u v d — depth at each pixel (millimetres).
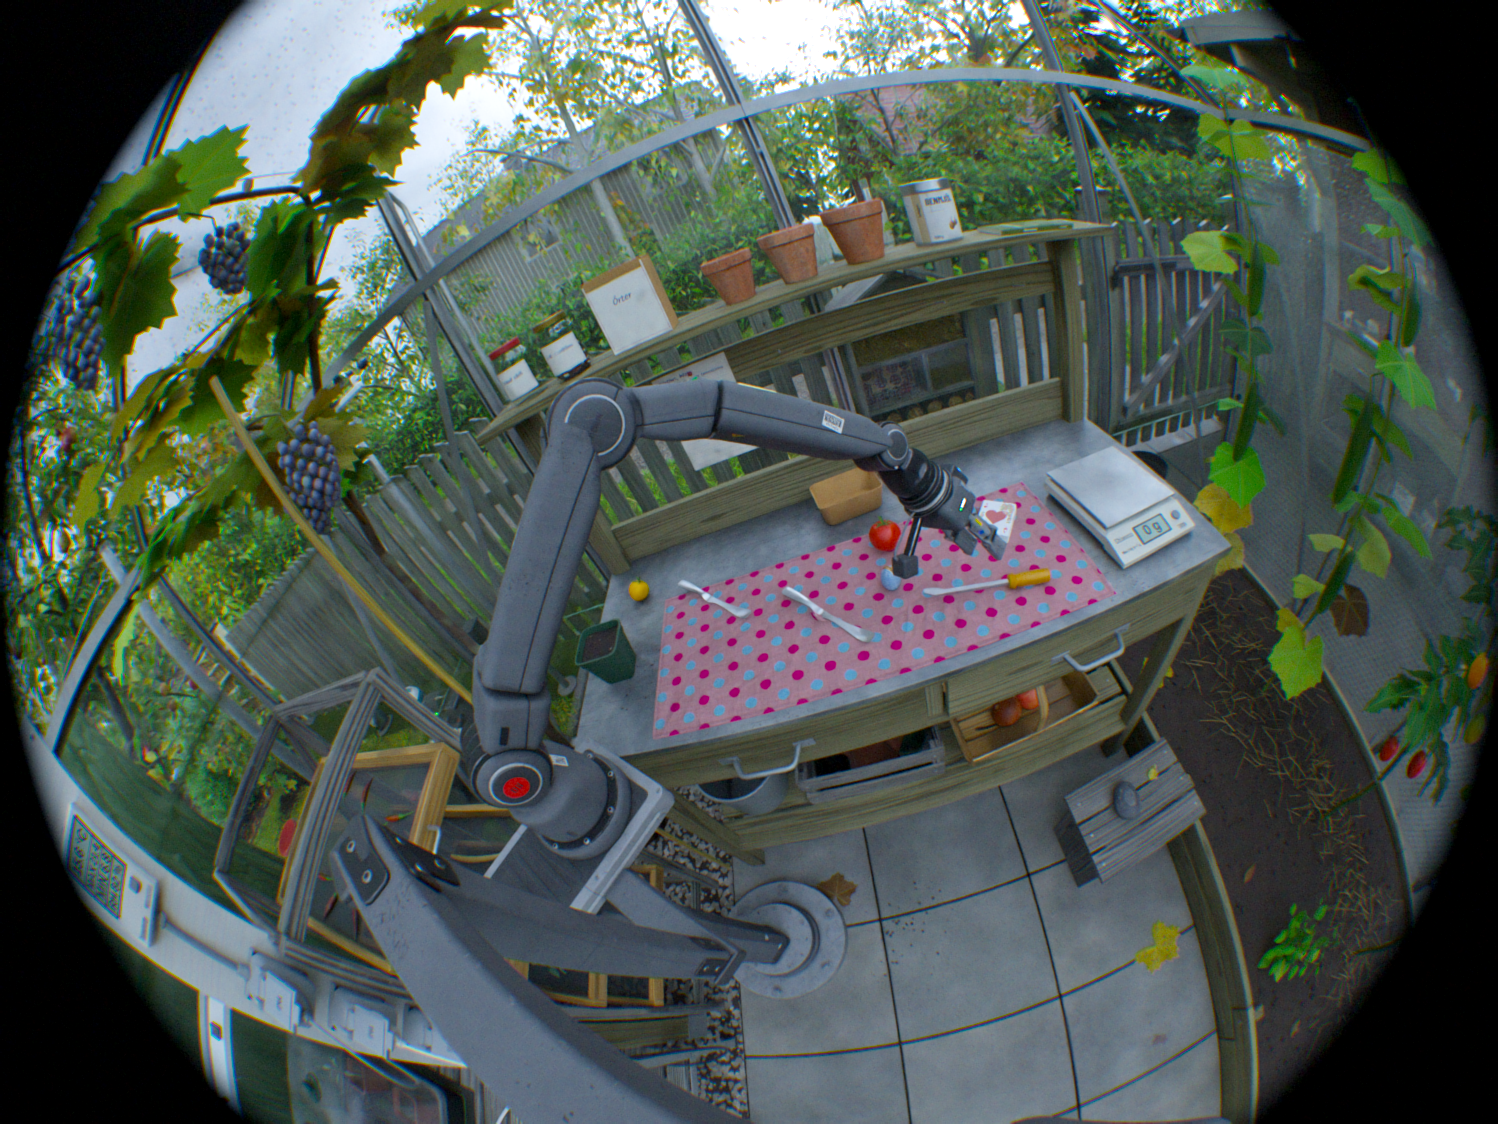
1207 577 557
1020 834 1008
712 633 814
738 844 1099
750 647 759
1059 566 634
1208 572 549
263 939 166
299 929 208
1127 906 705
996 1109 430
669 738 678
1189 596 569
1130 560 563
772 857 1236
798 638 736
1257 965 271
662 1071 598
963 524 507
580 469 317
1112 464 676
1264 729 679
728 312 624
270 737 535
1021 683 649
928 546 777
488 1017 62
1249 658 841
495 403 863
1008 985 709
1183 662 964
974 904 920
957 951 840
